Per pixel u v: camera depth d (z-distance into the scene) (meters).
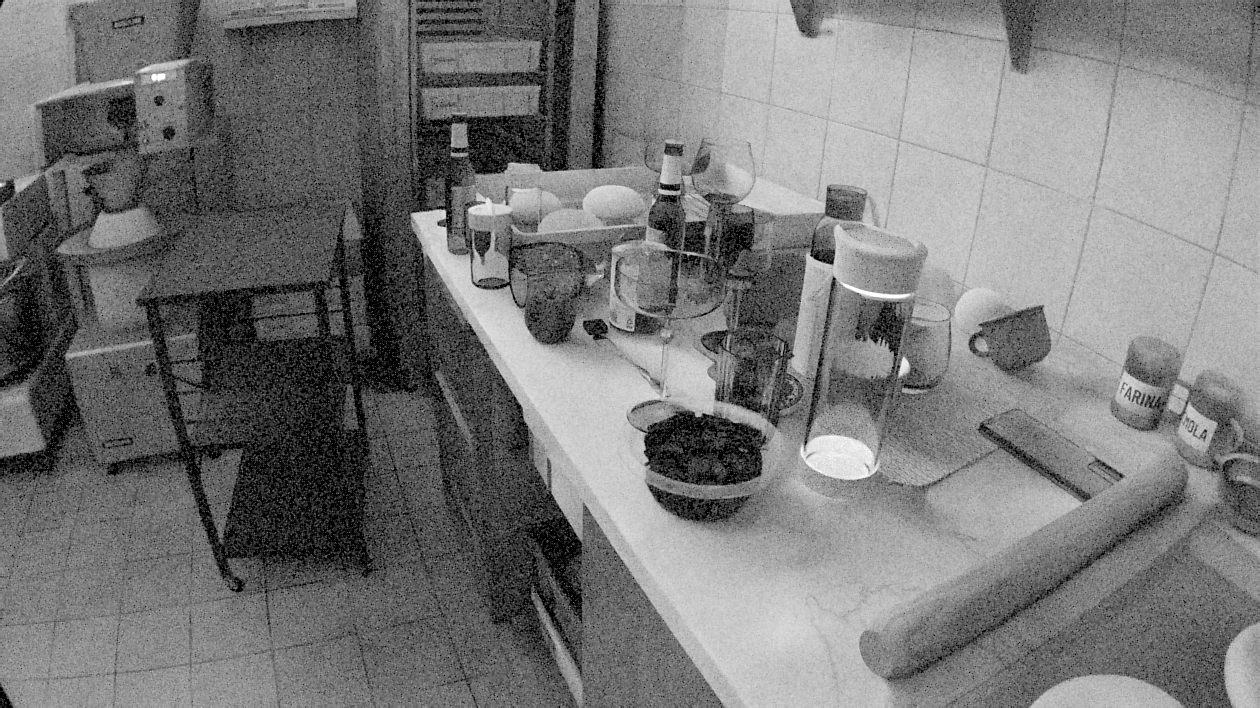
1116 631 0.479
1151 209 0.831
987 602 0.463
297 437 1.477
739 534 0.587
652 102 2.035
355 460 1.930
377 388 2.519
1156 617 0.488
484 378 1.145
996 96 1.031
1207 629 0.467
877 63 1.246
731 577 0.540
